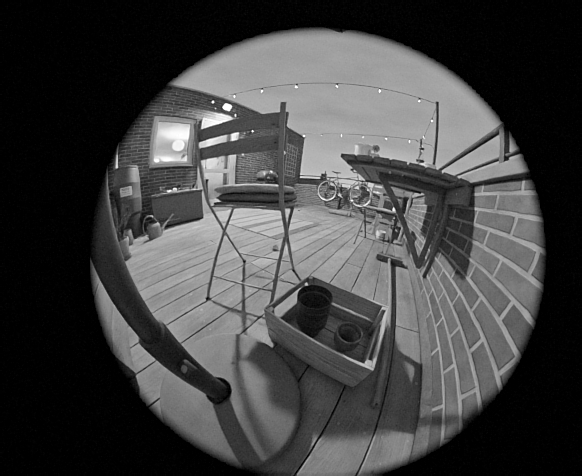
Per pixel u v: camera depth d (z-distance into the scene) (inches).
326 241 62.72
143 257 28.46
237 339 15.61
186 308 19.33
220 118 69.75
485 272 9.59
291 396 10.52
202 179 17.59
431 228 26.44
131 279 2.86
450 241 20.48
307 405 10.93
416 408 9.22
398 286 36.15
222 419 5.97
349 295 21.34
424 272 28.83
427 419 6.57
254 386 10.29
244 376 10.94
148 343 3.18
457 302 13.73
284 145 14.79
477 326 8.28
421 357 16.41
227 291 26.40
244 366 12.11
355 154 23.21
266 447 4.97
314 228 80.98
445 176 15.42
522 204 4.23
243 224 73.68
